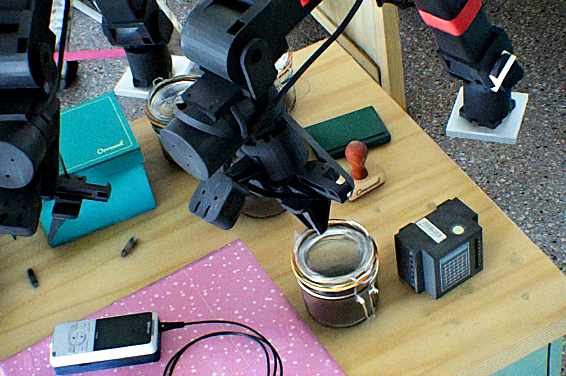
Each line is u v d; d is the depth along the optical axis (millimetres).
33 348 1202
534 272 1176
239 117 940
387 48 2590
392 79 2663
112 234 1315
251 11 905
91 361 1152
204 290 1227
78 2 3117
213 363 1149
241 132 945
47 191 1151
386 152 1349
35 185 1120
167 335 1186
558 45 2891
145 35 1403
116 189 1293
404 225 1254
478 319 1141
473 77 1254
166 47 1481
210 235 1289
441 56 1256
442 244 1132
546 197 2497
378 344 1137
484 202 1262
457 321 1143
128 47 1466
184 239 1291
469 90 1309
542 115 2701
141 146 1427
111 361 1154
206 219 985
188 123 928
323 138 1363
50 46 1086
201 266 1254
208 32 909
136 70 1482
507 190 2532
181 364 1155
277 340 1160
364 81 1456
